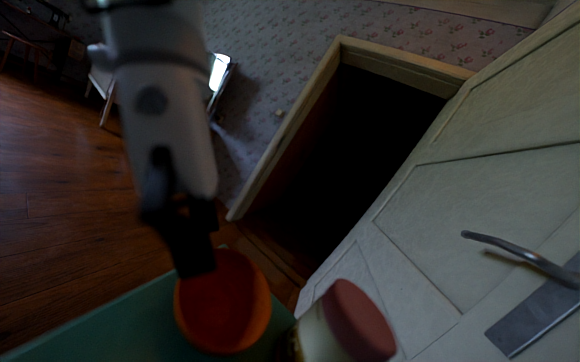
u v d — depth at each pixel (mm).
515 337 178
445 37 903
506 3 773
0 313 384
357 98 2936
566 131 263
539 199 258
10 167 734
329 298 149
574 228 190
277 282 1191
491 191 358
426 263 408
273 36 1470
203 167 101
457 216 410
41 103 1362
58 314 454
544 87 372
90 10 79
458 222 395
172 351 126
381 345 112
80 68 2191
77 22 1918
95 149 1291
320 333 136
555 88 342
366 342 111
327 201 3800
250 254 1317
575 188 220
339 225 3651
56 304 469
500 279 244
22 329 387
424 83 1038
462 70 852
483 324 218
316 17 1289
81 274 578
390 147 3277
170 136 89
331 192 3772
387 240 637
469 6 849
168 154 91
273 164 1555
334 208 3722
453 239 378
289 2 1413
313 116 1755
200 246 115
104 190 999
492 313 216
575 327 145
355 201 3406
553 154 275
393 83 2031
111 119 1985
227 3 1788
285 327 206
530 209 263
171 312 152
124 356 108
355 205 3213
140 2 81
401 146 3186
